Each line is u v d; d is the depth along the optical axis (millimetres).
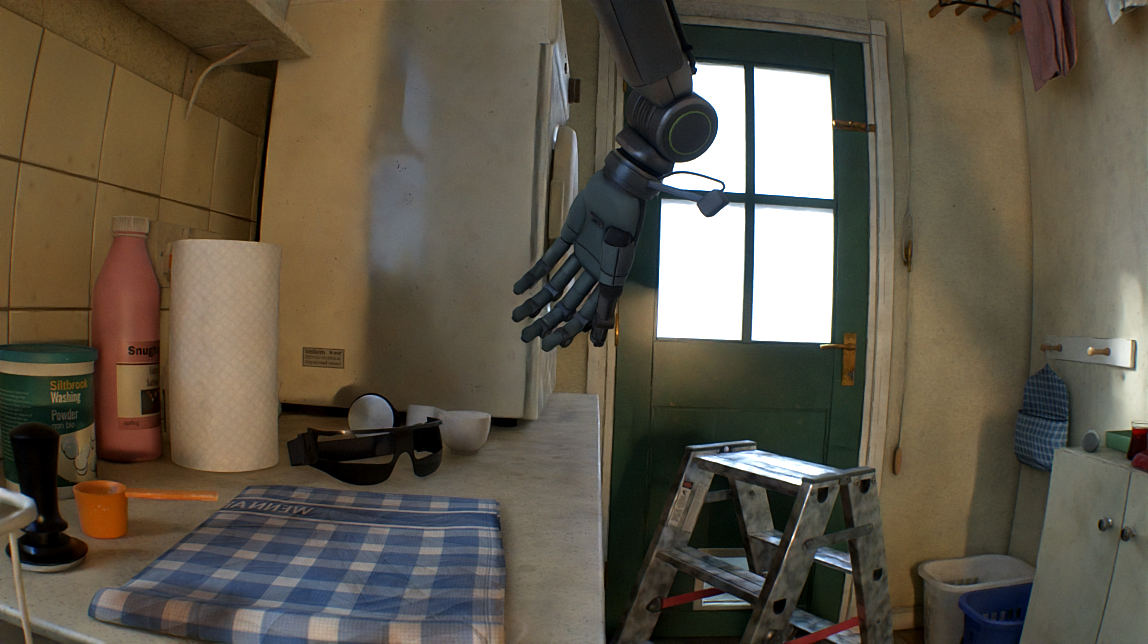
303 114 1082
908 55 2297
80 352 511
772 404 2309
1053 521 1535
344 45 1081
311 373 1082
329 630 326
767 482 1501
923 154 2297
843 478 1432
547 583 459
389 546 495
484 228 1078
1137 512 1194
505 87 1077
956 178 2295
